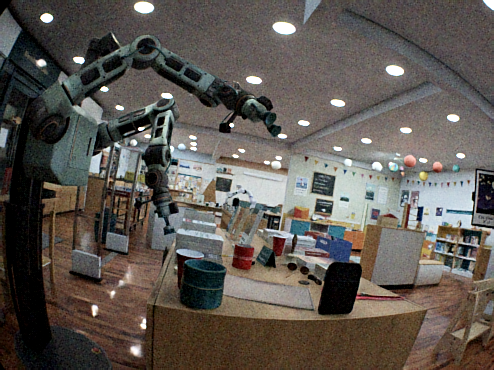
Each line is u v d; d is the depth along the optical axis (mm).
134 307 2109
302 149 7820
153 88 5016
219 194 13685
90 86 618
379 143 6205
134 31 2801
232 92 750
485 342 1421
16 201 681
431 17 1252
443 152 5391
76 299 1837
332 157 8578
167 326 613
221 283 674
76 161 801
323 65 3224
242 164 13896
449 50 1523
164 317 612
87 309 1754
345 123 4996
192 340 624
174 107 1072
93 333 1448
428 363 1484
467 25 1083
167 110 1050
